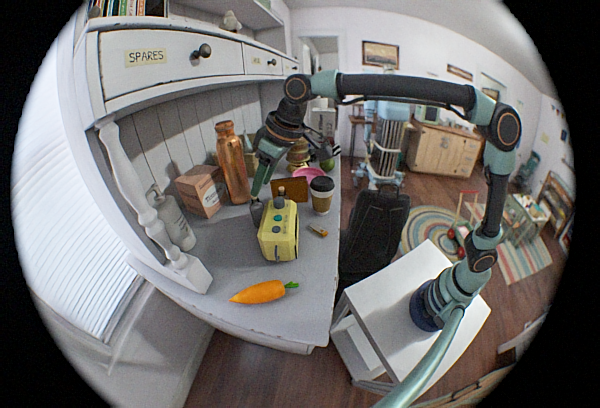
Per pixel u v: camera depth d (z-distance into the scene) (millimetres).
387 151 1625
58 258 142
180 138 538
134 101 141
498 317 465
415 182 2207
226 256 399
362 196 664
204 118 648
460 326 264
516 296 467
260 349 797
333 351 765
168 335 516
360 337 653
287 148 323
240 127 954
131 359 252
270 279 347
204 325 802
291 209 388
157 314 495
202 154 674
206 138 684
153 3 141
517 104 1140
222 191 558
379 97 191
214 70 280
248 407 440
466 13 533
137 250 292
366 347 600
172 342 524
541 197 1028
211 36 236
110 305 295
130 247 313
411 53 1722
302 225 477
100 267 297
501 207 143
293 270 364
